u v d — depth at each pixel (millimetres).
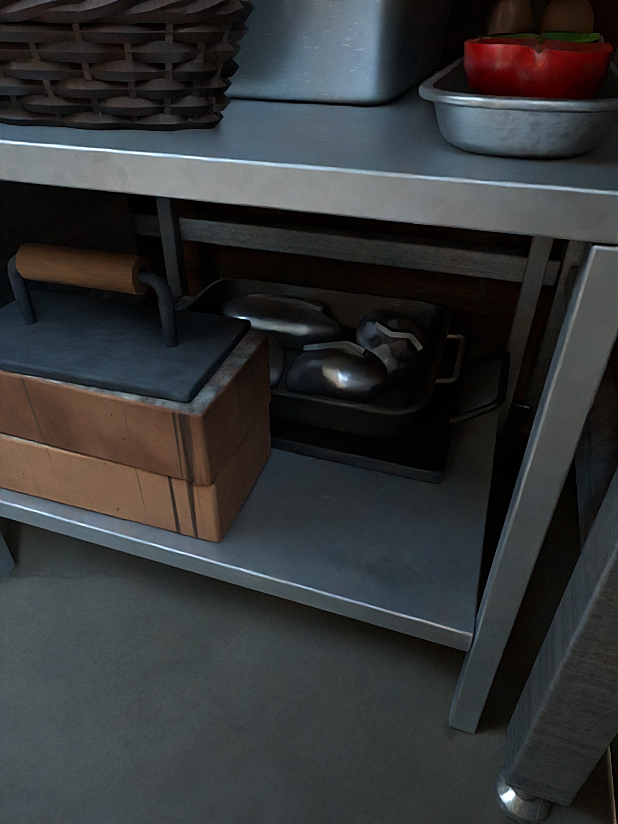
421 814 397
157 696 464
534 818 388
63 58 275
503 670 482
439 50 490
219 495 414
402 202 237
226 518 436
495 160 248
